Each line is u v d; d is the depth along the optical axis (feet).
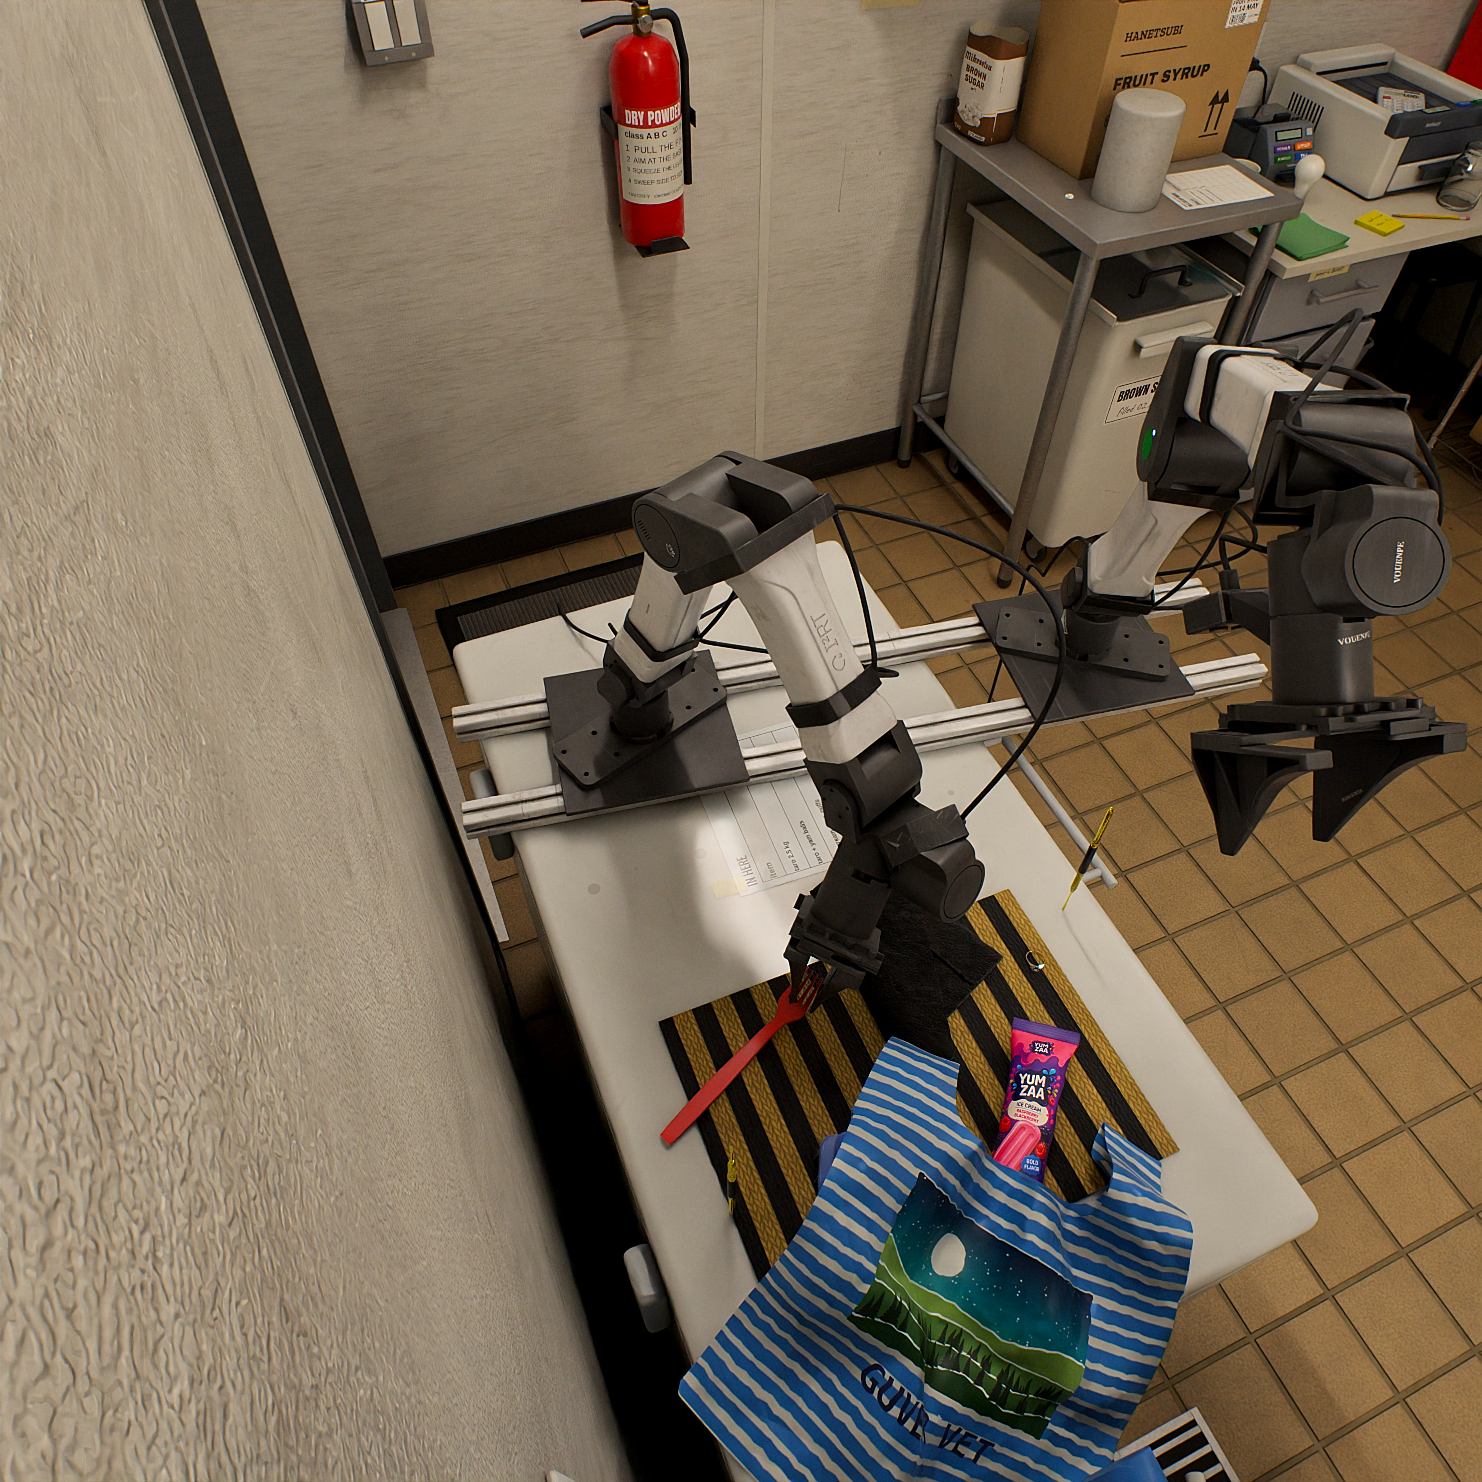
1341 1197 5.512
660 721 3.659
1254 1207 2.857
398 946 1.700
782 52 6.591
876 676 2.680
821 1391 2.533
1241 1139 2.975
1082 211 6.450
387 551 8.191
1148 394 7.363
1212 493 2.934
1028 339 7.604
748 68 6.584
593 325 7.473
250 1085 0.679
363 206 6.301
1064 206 6.492
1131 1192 2.688
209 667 0.958
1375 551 1.824
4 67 0.872
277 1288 0.603
